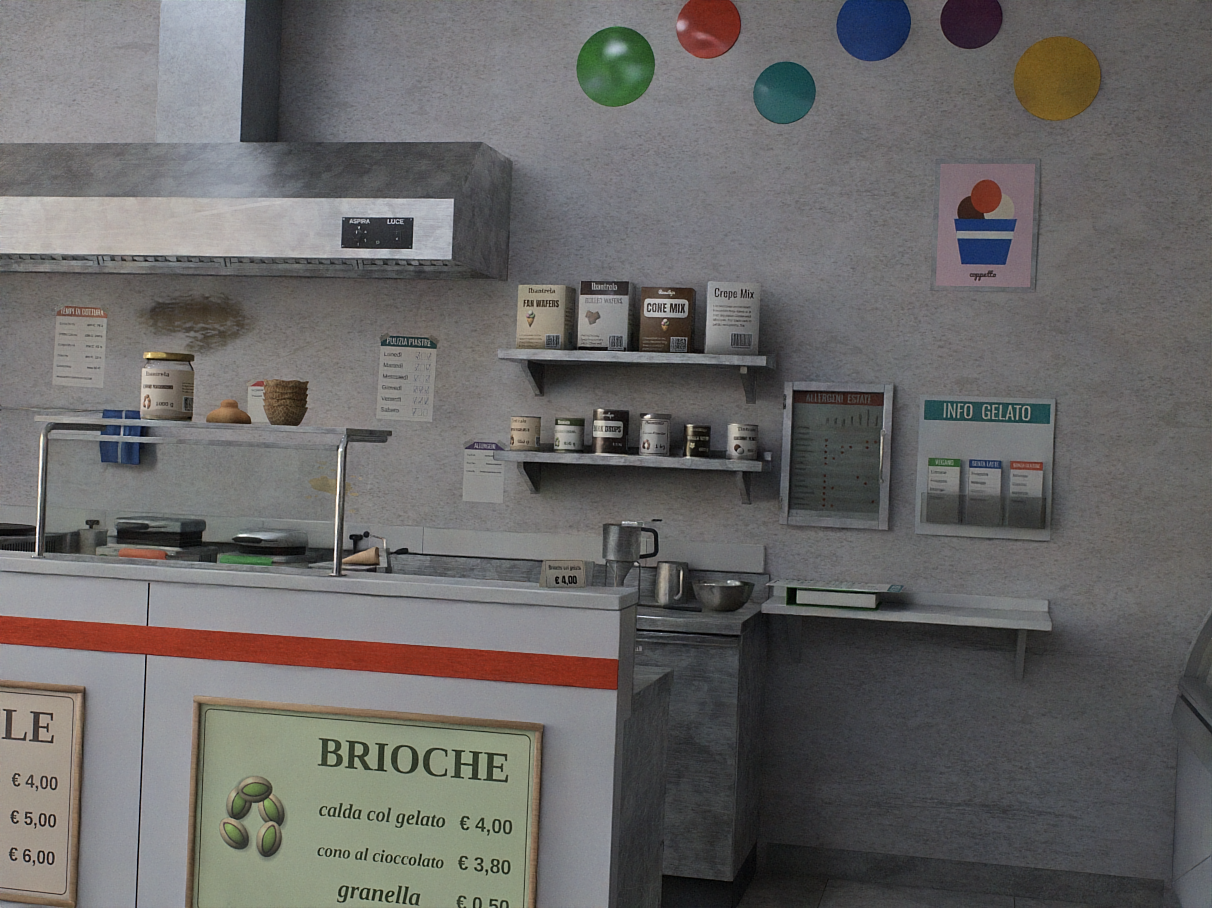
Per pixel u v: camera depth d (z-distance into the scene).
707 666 4.893
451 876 3.254
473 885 3.244
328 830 3.315
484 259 5.434
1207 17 5.192
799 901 5.144
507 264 5.697
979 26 5.347
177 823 3.396
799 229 5.483
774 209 5.503
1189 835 4.814
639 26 5.613
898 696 5.398
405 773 3.278
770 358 5.348
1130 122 5.243
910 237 5.399
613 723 3.186
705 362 5.289
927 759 5.375
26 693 3.473
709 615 5.023
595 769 3.193
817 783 5.457
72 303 6.099
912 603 5.372
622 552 5.287
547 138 5.685
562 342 5.462
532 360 5.480
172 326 6.005
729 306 5.343
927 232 5.387
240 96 5.577
